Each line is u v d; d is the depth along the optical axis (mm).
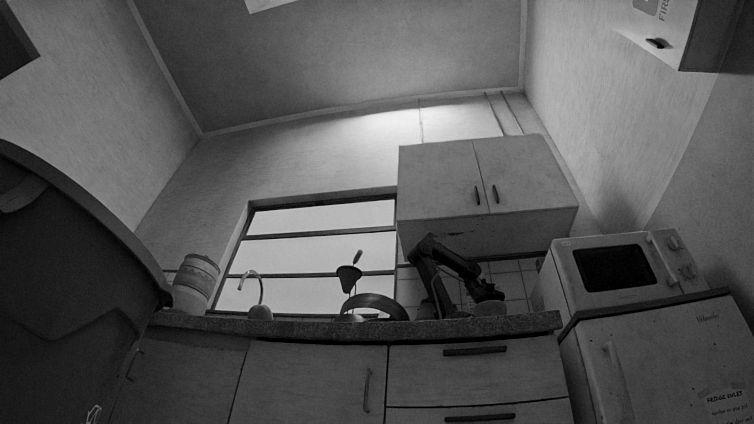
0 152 388
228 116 3029
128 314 577
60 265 431
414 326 792
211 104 2929
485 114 2434
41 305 384
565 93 1738
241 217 2132
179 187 2583
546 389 640
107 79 2009
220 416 724
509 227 1351
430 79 2649
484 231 1381
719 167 670
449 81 2646
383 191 2083
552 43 1781
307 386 759
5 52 2333
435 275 1099
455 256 1232
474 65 2516
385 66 2594
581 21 1353
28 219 400
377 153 2316
